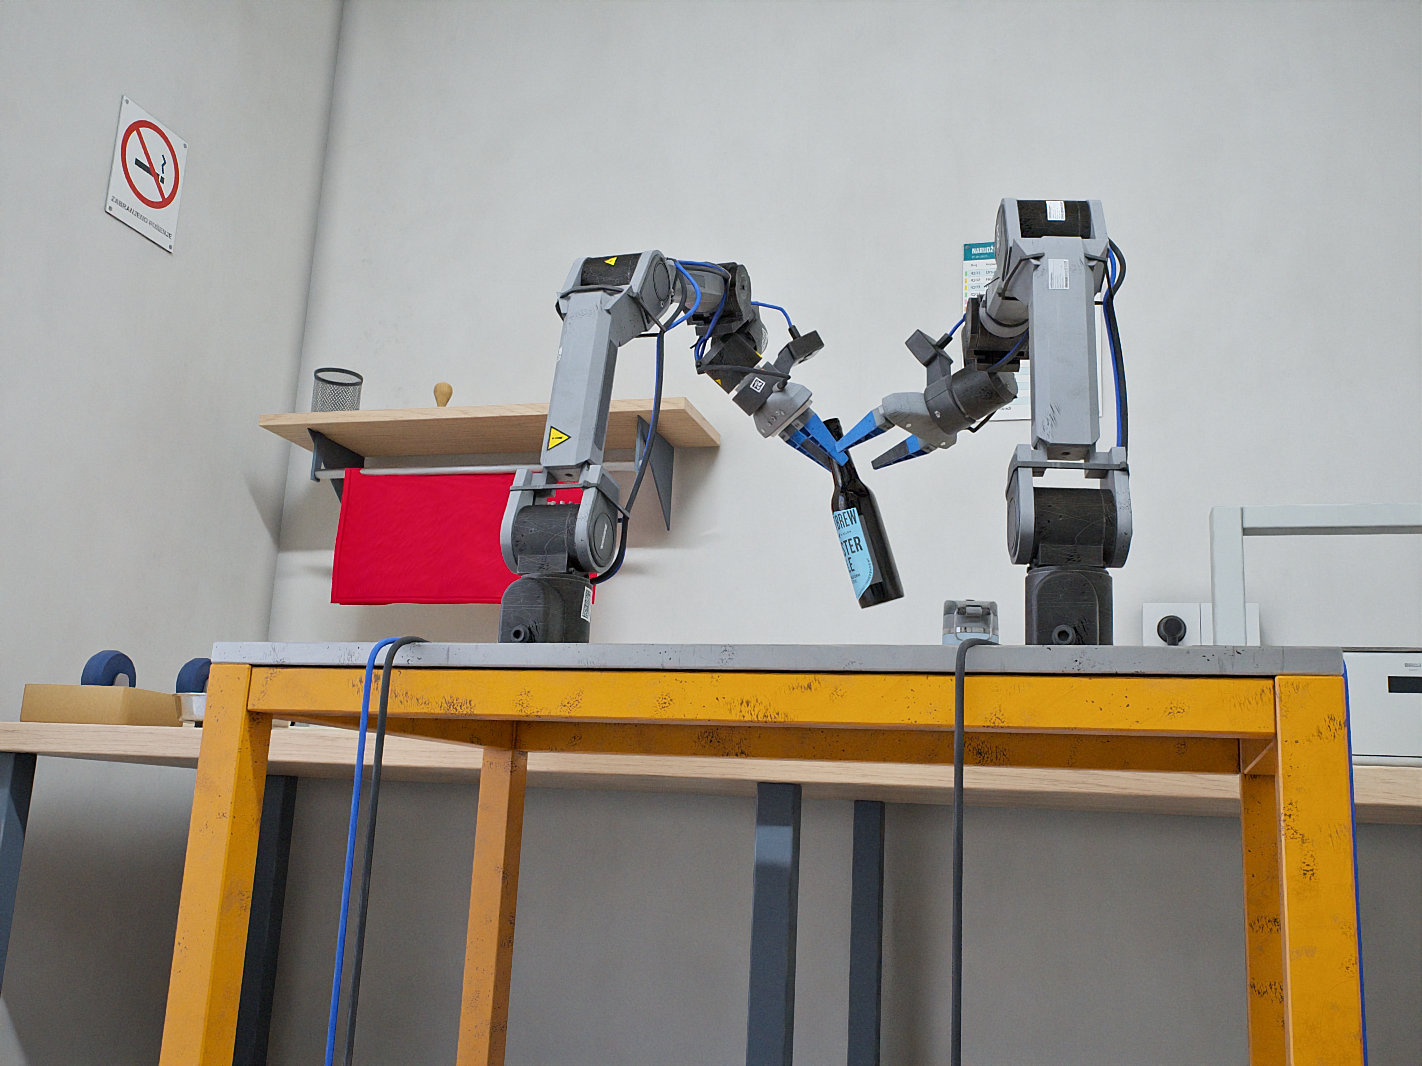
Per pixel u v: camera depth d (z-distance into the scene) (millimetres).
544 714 877
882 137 2228
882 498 2094
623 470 2048
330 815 2234
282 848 2172
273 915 2146
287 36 2420
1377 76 2026
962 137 2189
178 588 2115
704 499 2175
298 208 2447
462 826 2166
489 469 2102
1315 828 717
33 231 1834
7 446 1786
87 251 1932
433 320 2390
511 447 2241
